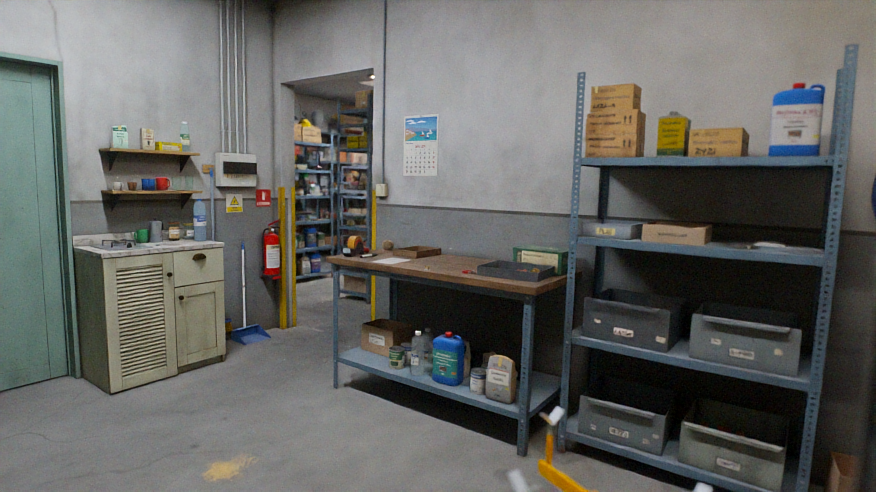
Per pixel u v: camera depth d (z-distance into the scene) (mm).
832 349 2241
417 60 3473
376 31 3669
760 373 2037
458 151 3336
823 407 2277
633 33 2637
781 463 2037
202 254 3520
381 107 3697
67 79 3166
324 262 8427
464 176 3324
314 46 4065
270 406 3030
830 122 2183
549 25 2902
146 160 3604
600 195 2799
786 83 2266
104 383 3152
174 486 2209
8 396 3046
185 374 3487
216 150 4036
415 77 3495
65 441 2551
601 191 2800
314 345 4178
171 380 3376
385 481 2296
